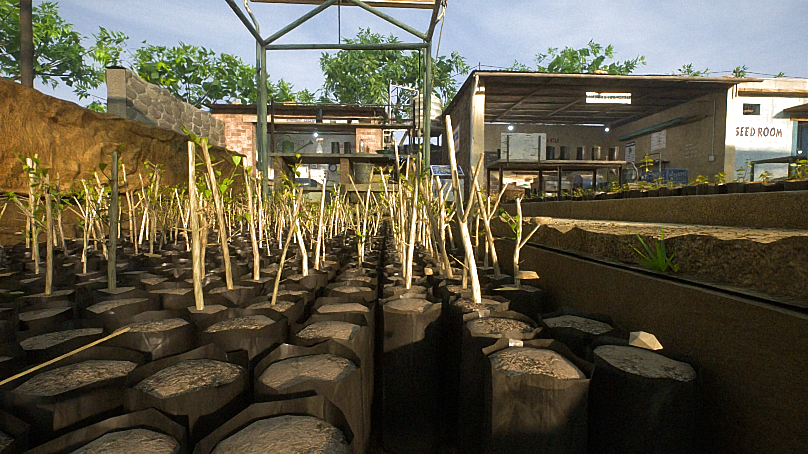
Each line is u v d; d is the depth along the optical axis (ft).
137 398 0.768
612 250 1.556
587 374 0.923
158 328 1.175
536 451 0.840
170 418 0.768
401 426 1.439
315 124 14.889
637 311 1.236
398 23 11.711
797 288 0.852
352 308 1.531
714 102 24.949
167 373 0.904
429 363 1.445
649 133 30.803
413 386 1.423
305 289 1.938
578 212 9.007
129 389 0.785
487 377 0.963
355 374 0.891
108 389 0.845
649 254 1.270
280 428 0.667
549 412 0.831
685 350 1.031
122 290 1.772
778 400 0.784
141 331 1.146
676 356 1.005
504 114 33.204
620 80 22.375
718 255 1.056
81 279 2.108
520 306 1.765
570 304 1.692
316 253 2.410
